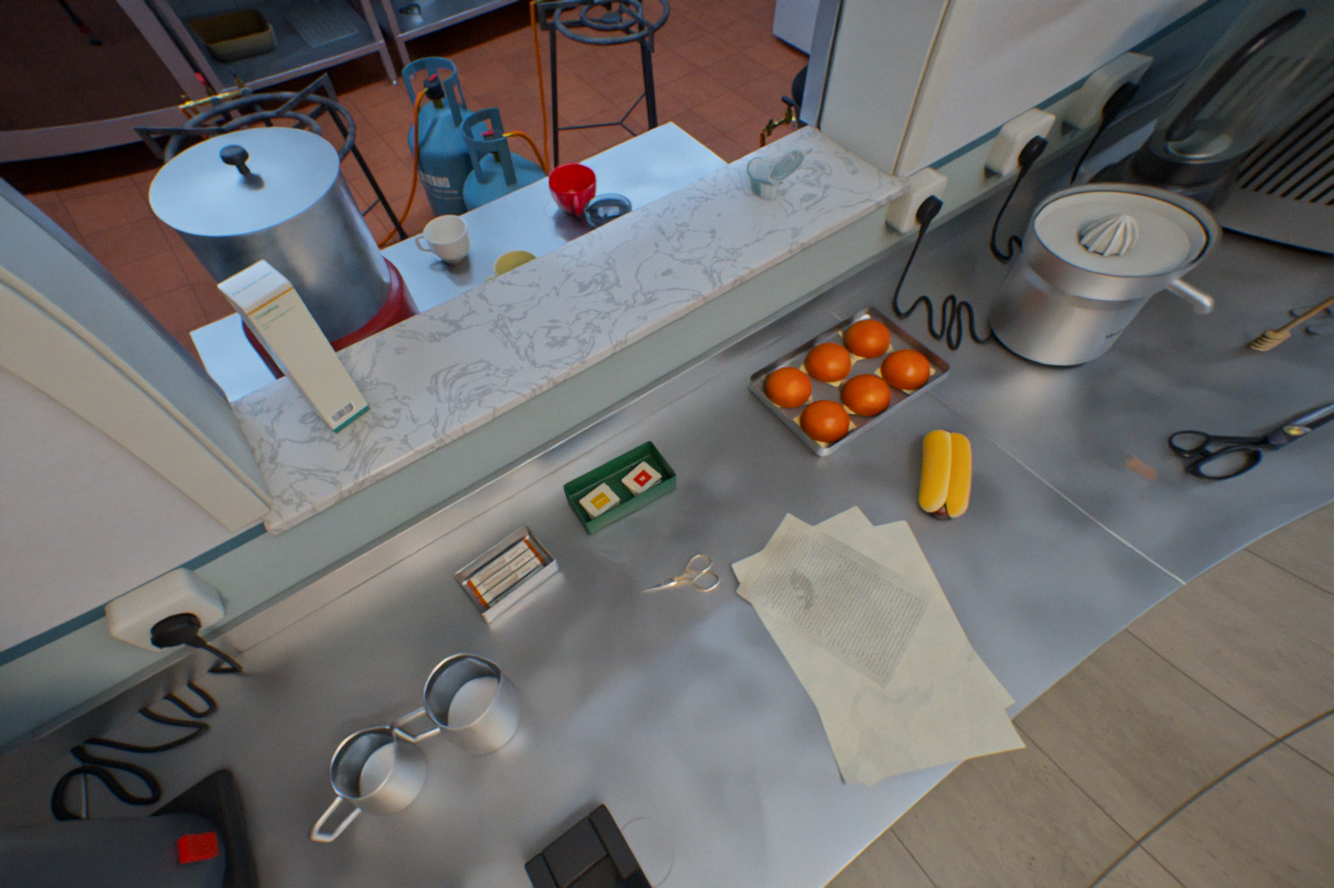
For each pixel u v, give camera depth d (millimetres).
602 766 805
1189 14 1225
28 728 821
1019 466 997
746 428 1062
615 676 861
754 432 1057
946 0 850
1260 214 1180
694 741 814
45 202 3011
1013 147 1128
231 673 895
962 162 1135
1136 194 1022
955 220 1231
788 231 984
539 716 840
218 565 796
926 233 1202
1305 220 1156
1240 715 1665
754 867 742
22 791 848
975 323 1155
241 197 829
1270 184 1159
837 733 809
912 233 1205
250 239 816
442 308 938
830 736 808
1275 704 1680
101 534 682
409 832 780
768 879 736
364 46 3295
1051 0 976
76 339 538
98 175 3121
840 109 1054
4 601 685
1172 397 1048
